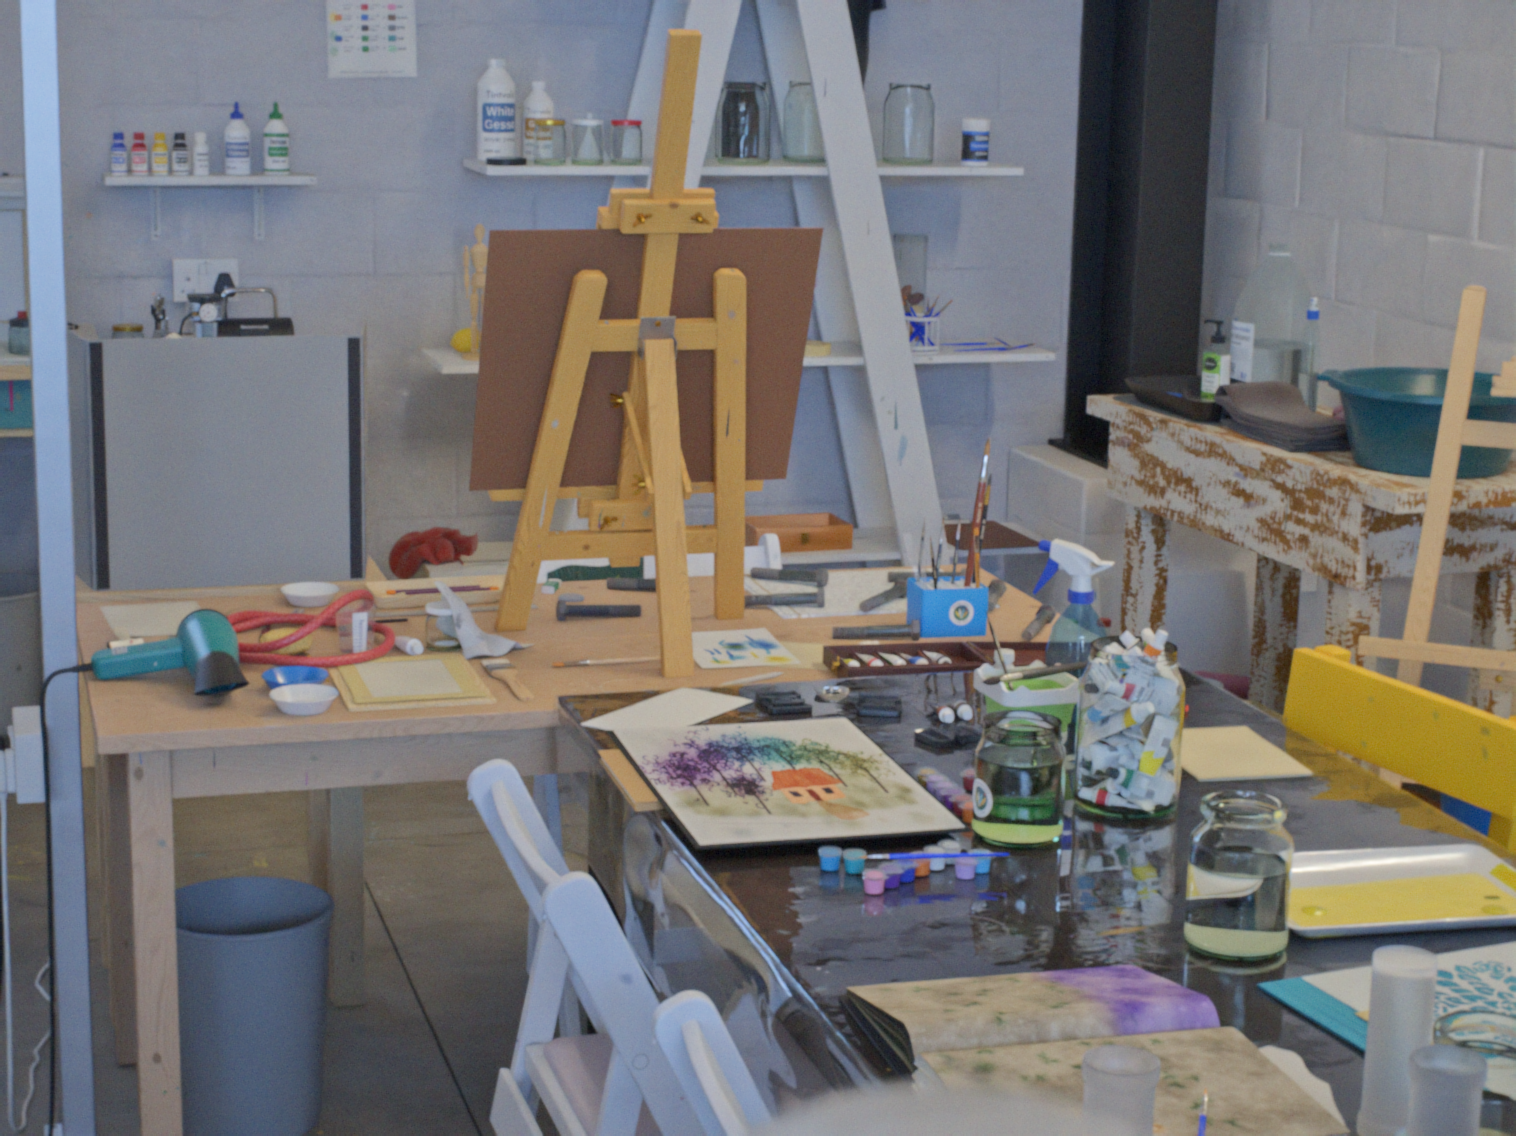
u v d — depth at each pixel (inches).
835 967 100.17
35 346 141.53
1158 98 249.14
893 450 248.10
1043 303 267.71
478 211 249.08
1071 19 262.16
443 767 139.74
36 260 140.59
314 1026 153.12
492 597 162.19
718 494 154.43
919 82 258.93
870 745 127.39
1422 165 227.73
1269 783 124.99
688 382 151.57
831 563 267.16
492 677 145.02
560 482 152.79
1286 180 251.45
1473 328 175.36
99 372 159.53
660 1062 110.12
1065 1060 87.69
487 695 140.42
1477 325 175.25
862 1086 91.76
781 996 106.67
